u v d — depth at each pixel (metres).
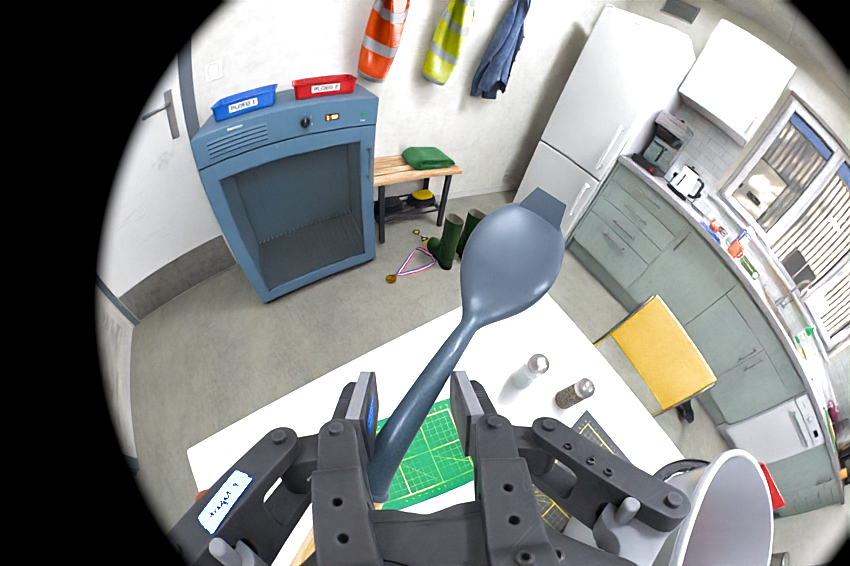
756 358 1.121
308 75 0.586
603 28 0.893
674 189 1.363
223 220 0.495
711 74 0.809
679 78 0.939
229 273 0.892
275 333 0.885
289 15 0.289
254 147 0.439
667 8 0.801
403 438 0.086
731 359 1.273
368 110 0.654
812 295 1.006
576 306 1.699
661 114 1.137
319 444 0.051
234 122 0.329
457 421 0.099
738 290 1.129
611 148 1.320
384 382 0.346
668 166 1.442
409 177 1.192
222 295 0.816
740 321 1.167
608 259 1.783
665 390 0.672
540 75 1.380
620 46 0.909
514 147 1.914
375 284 1.257
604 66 1.053
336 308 1.094
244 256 0.659
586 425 0.414
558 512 0.305
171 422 0.361
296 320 0.969
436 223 1.688
